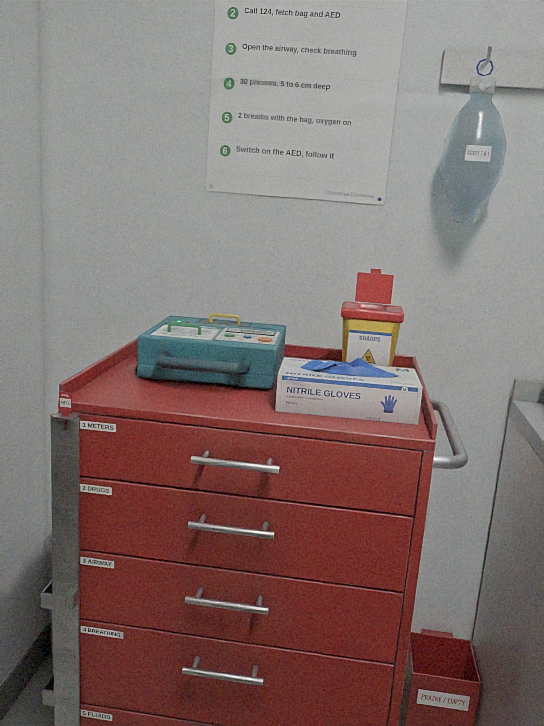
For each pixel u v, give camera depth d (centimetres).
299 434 106.2
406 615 111.1
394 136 149.2
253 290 161.3
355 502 107.6
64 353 171.3
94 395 114.1
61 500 113.4
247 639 116.0
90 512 114.3
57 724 124.4
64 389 110.8
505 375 158.2
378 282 138.8
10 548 164.0
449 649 172.2
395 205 152.5
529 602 127.3
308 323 161.4
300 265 158.4
